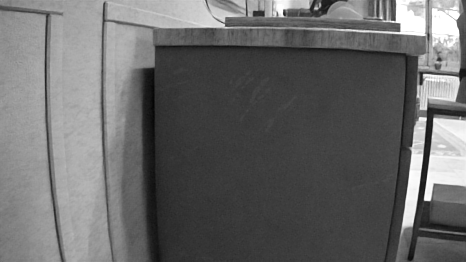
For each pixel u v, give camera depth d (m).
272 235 0.671
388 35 0.565
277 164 0.650
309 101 0.622
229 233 0.690
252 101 0.643
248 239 0.683
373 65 0.589
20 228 0.403
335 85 0.608
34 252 0.426
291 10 2.210
